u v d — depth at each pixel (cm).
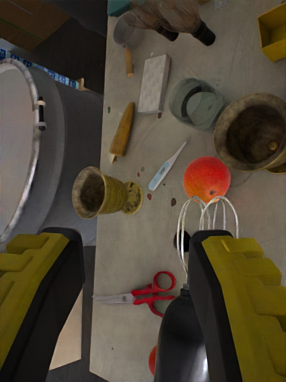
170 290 54.9
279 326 6.4
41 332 7.0
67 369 197.2
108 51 74.1
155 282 56.3
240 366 5.6
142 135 63.6
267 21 44.8
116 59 71.8
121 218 65.0
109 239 66.8
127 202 62.6
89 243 117.4
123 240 63.9
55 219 92.4
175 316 31.8
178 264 54.3
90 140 94.2
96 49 213.9
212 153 52.2
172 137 58.3
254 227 46.1
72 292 9.3
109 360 62.9
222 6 54.1
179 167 56.5
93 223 104.0
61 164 84.6
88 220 101.4
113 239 65.9
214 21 54.9
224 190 45.8
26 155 87.2
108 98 72.2
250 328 6.2
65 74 237.0
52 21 243.3
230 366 5.6
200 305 8.7
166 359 30.3
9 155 94.3
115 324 62.8
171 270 55.2
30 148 86.1
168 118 59.5
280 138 41.8
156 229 58.5
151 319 56.9
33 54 276.2
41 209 86.4
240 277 7.7
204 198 45.8
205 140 53.4
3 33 256.0
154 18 55.4
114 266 64.8
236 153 40.8
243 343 6.0
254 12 49.9
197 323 30.1
